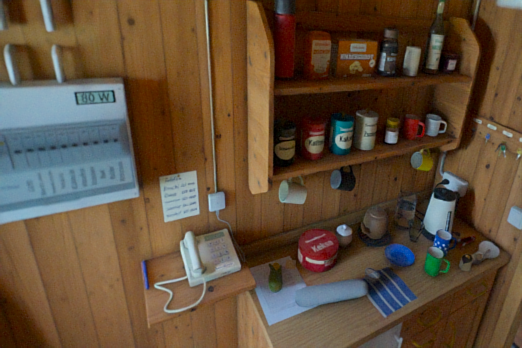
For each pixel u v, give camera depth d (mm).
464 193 1955
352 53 1324
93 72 1004
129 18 1005
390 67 1429
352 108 1589
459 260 1692
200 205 1346
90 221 1147
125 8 991
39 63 931
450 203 1736
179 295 1178
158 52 1077
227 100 1253
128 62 1043
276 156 1274
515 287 1757
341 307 1368
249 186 1422
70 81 959
